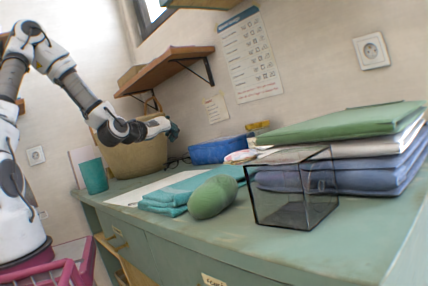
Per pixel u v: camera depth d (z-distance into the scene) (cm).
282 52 73.9
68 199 130.9
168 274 52.3
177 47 90.5
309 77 69.8
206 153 92.8
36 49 60.8
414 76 45.3
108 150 111.2
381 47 48.9
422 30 39.1
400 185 27.8
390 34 46.2
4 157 44.5
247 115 94.5
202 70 105.6
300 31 66.2
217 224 37.8
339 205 31.5
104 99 140.7
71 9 127.4
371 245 20.7
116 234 77.4
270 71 79.9
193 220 42.2
